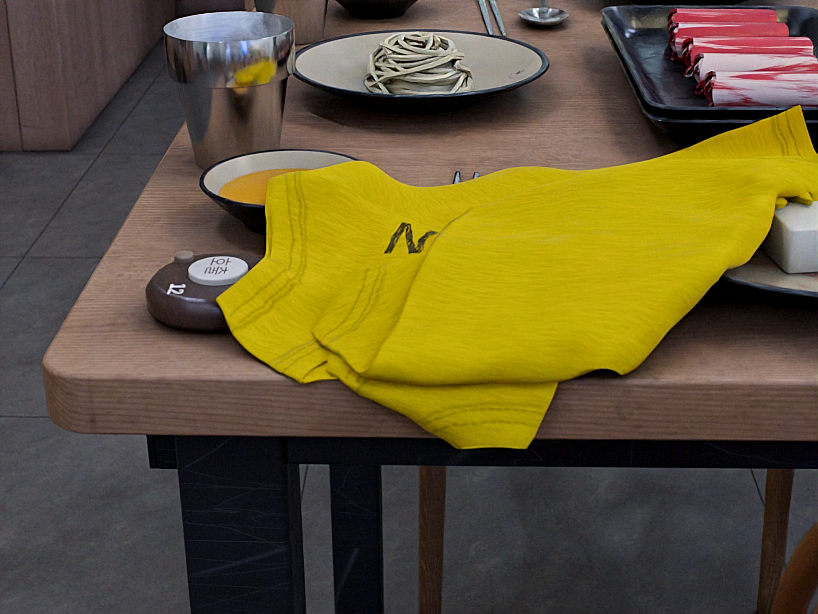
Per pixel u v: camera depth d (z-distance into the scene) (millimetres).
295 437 615
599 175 671
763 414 552
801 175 654
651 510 1785
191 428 563
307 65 911
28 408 2043
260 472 623
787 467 613
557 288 576
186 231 695
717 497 1811
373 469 1389
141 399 558
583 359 536
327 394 554
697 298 567
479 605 1607
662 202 644
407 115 873
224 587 650
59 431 1980
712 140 785
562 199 658
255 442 616
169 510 1792
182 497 630
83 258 2564
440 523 1500
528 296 576
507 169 748
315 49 937
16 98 3089
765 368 556
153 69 3776
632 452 612
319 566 1679
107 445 1944
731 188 643
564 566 1675
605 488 1834
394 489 1836
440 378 534
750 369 555
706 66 845
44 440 1957
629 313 549
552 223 636
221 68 736
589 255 595
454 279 587
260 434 563
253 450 618
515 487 1838
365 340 564
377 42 967
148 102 3487
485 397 540
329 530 1749
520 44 941
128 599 1620
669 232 613
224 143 763
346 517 1413
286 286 602
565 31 1072
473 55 954
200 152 774
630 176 665
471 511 1786
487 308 569
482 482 1850
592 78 949
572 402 552
